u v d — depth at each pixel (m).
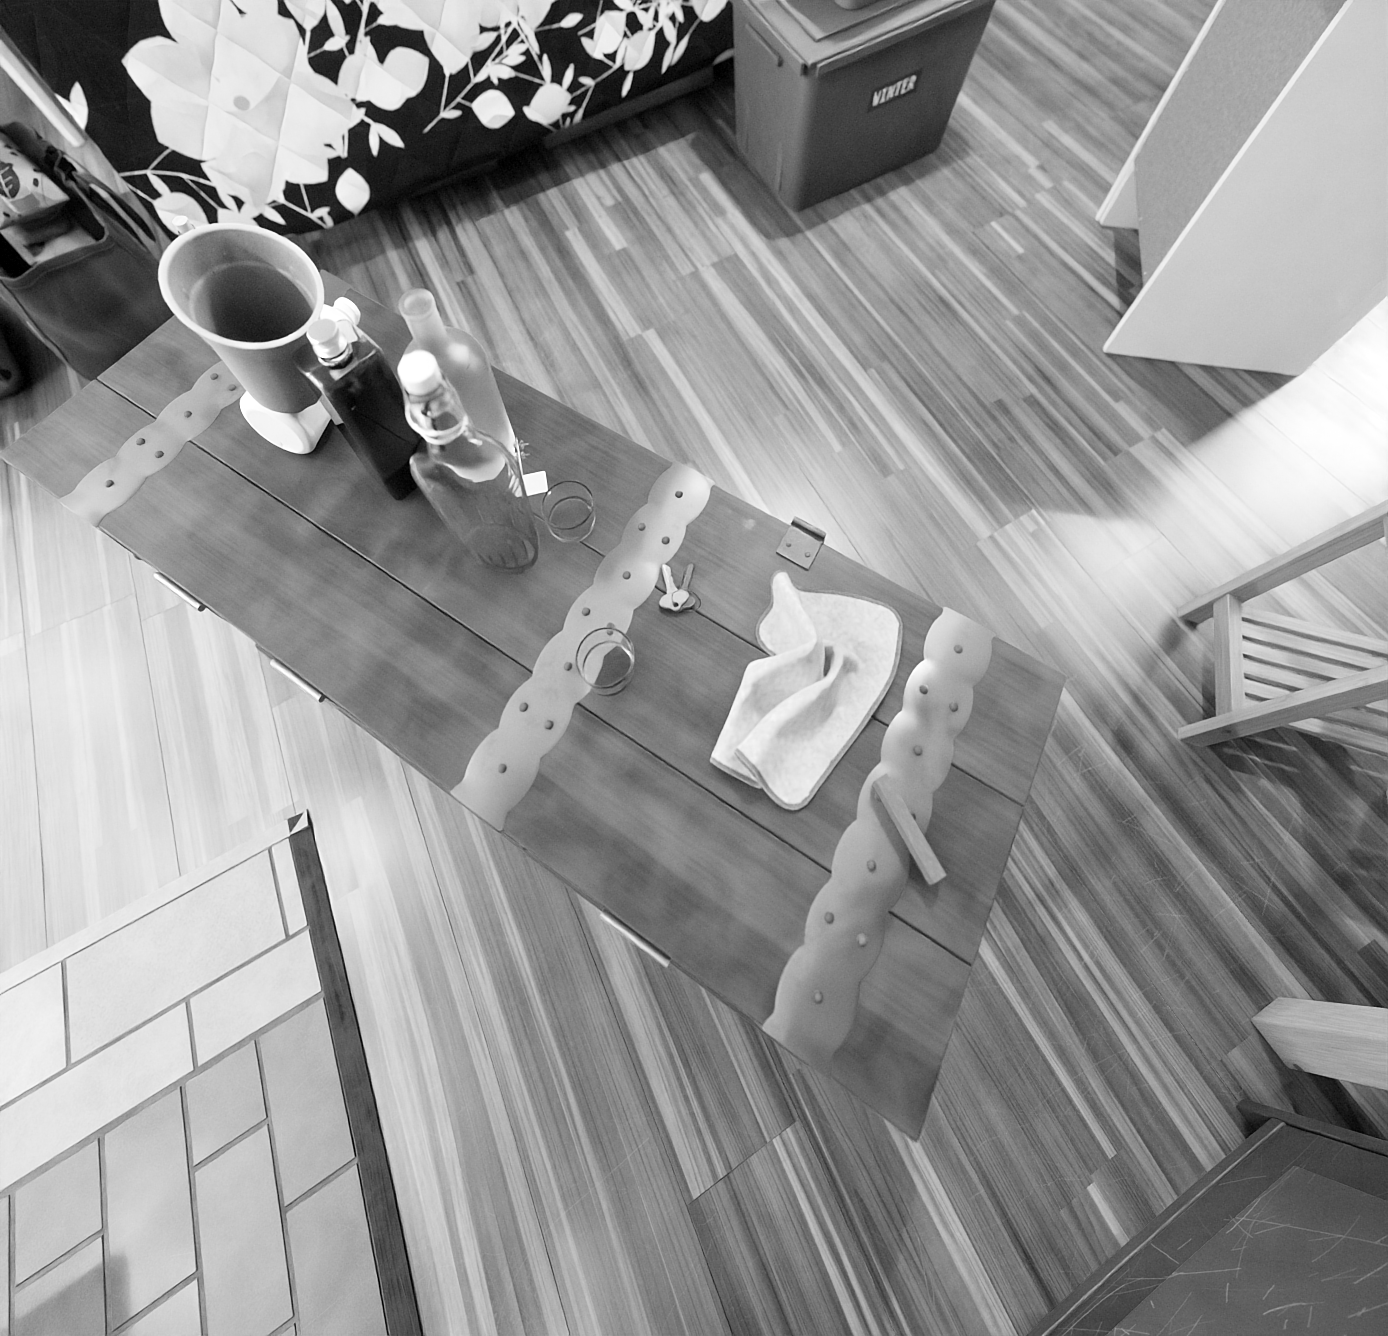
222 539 0.647
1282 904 0.984
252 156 1.329
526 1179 0.861
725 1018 0.932
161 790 1.075
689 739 0.559
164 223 1.324
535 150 1.748
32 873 1.028
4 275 1.238
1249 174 1.116
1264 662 1.051
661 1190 0.854
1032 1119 0.881
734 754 0.544
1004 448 1.330
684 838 0.526
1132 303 1.485
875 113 1.516
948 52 1.494
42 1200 0.860
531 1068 0.910
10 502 1.307
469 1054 0.918
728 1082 0.901
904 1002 0.477
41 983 0.956
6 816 1.063
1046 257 1.552
